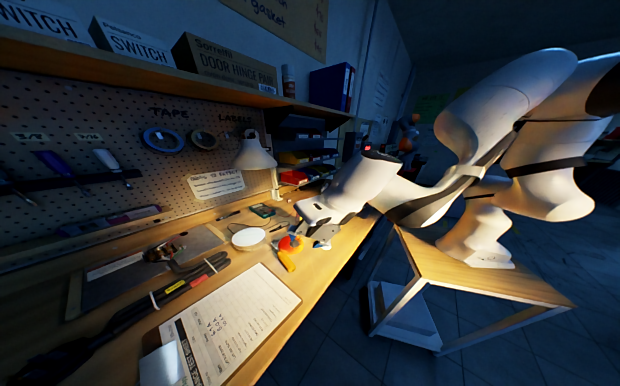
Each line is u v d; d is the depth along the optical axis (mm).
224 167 774
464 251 533
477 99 241
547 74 214
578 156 321
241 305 409
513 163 381
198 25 537
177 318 379
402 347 879
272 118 825
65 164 408
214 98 597
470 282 467
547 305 428
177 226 703
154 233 645
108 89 436
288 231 353
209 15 548
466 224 515
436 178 3436
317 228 320
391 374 779
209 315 386
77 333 352
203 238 653
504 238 1834
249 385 283
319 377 767
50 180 398
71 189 453
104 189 501
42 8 268
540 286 456
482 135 232
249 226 771
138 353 321
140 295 436
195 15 523
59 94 386
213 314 388
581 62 239
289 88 757
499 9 1404
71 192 455
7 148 363
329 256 583
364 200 253
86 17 386
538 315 457
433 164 3348
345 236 700
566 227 2069
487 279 478
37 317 382
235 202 891
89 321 375
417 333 845
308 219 244
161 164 585
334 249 619
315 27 885
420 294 972
